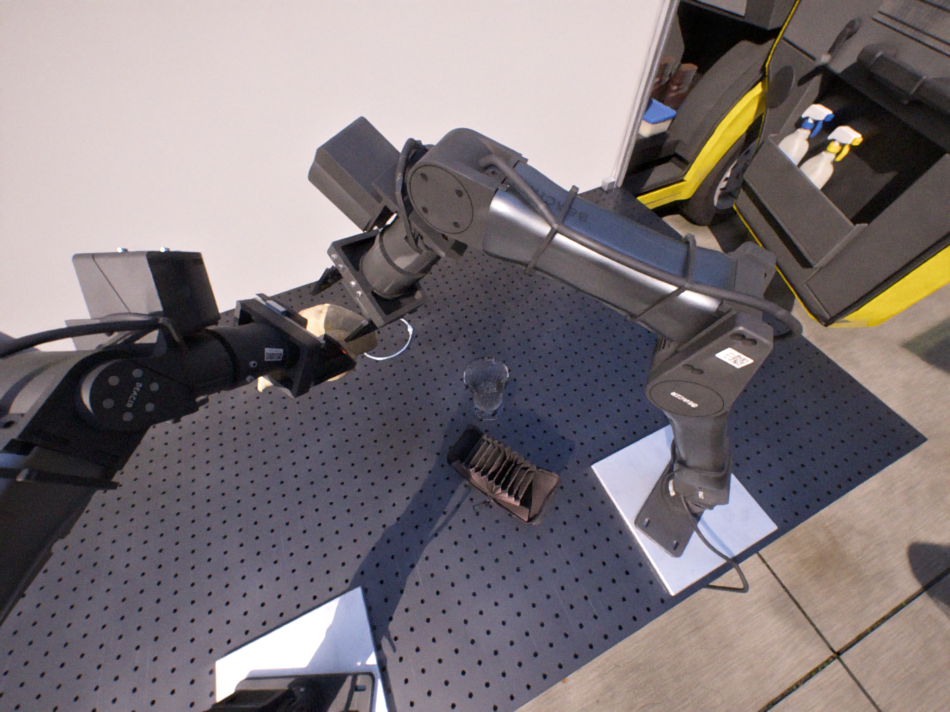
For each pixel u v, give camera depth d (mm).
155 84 499
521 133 799
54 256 603
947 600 1069
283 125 599
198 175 602
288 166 650
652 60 767
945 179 812
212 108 544
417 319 790
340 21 530
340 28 536
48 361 194
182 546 556
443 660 468
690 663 1013
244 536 560
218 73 517
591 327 759
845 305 1055
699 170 1572
